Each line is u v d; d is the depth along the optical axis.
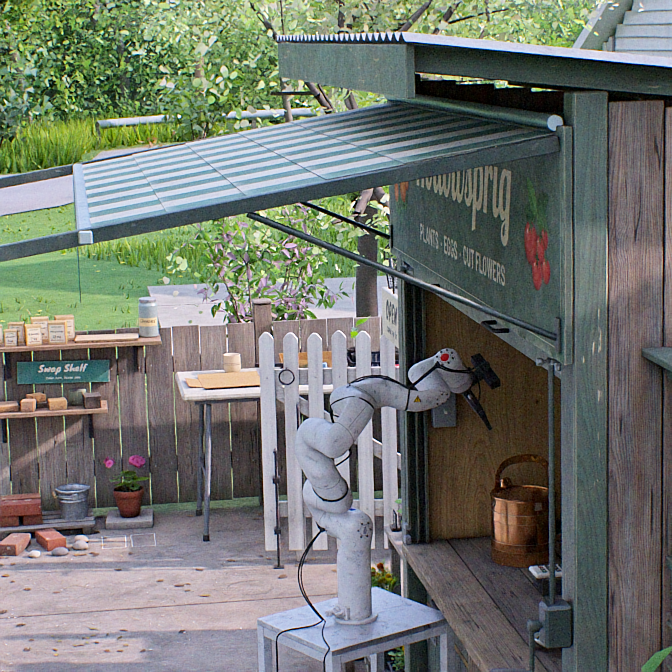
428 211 4.714
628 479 3.536
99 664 6.859
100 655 6.959
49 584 7.885
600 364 3.479
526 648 4.447
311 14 13.865
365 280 13.595
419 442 5.358
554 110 5.298
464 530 5.428
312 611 5.011
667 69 3.406
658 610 3.593
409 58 3.272
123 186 4.137
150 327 8.789
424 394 4.826
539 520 5.097
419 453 5.364
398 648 5.808
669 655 3.561
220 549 8.359
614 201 3.438
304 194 3.356
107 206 3.730
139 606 7.548
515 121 3.688
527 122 3.589
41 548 8.448
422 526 5.403
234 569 8.040
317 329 9.049
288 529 8.669
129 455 9.004
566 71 3.375
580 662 3.576
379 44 3.541
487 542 5.378
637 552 3.565
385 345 7.907
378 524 8.718
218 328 8.968
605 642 3.577
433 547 5.338
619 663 3.598
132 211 3.535
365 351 7.913
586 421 3.494
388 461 7.996
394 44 3.382
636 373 3.502
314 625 4.880
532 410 5.398
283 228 3.366
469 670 4.872
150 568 8.086
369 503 8.031
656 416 3.524
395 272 3.414
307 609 5.029
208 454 8.446
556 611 3.559
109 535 8.641
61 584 7.881
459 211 4.337
